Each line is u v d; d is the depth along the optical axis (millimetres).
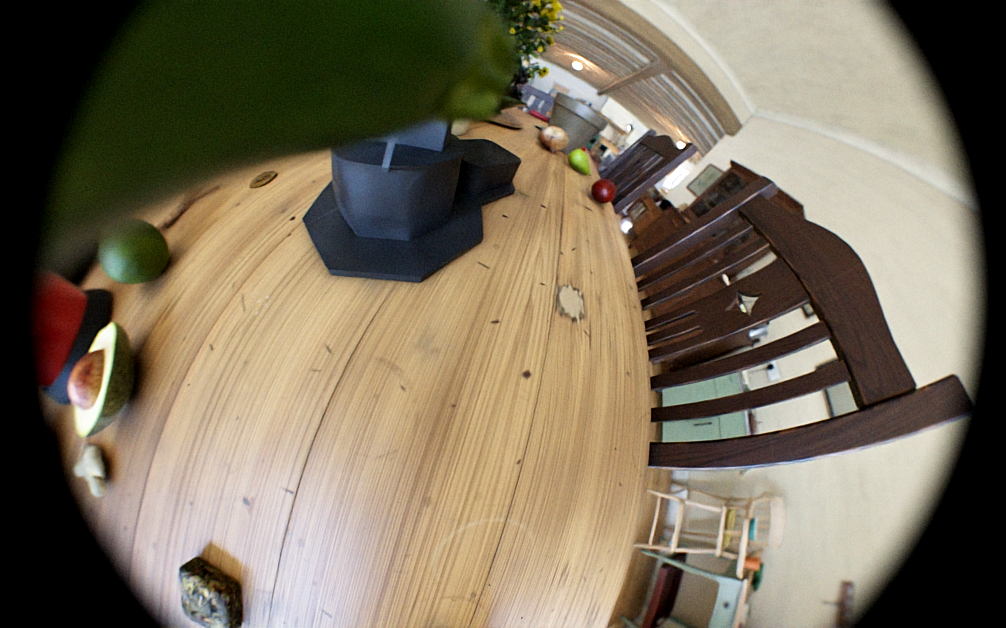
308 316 102
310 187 147
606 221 411
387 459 84
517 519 87
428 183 127
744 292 150
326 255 120
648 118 3879
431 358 132
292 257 111
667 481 840
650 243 1988
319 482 53
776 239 110
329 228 131
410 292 149
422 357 129
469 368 139
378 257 141
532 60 4537
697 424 735
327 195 144
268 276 92
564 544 79
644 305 319
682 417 161
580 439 140
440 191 145
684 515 553
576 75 4269
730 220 201
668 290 282
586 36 1506
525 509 93
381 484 73
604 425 155
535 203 304
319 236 123
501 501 93
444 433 108
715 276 207
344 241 133
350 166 90
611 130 6143
